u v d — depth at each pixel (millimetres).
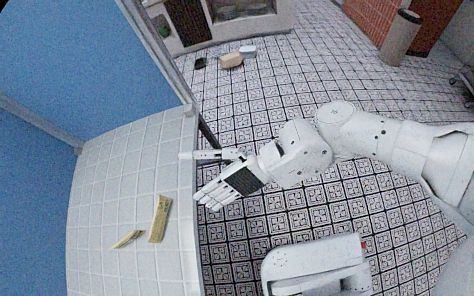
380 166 1312
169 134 636
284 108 1507
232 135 1459
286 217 1250
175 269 495
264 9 1562
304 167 307
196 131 655
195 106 657
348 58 1694
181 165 593
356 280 778
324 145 279
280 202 1282
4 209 270
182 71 1783
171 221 539
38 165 431
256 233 1231
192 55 1871
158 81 523
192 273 490
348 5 1898
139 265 501
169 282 483
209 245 1223
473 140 131
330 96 1527
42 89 320
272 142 331
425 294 994
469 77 1272
